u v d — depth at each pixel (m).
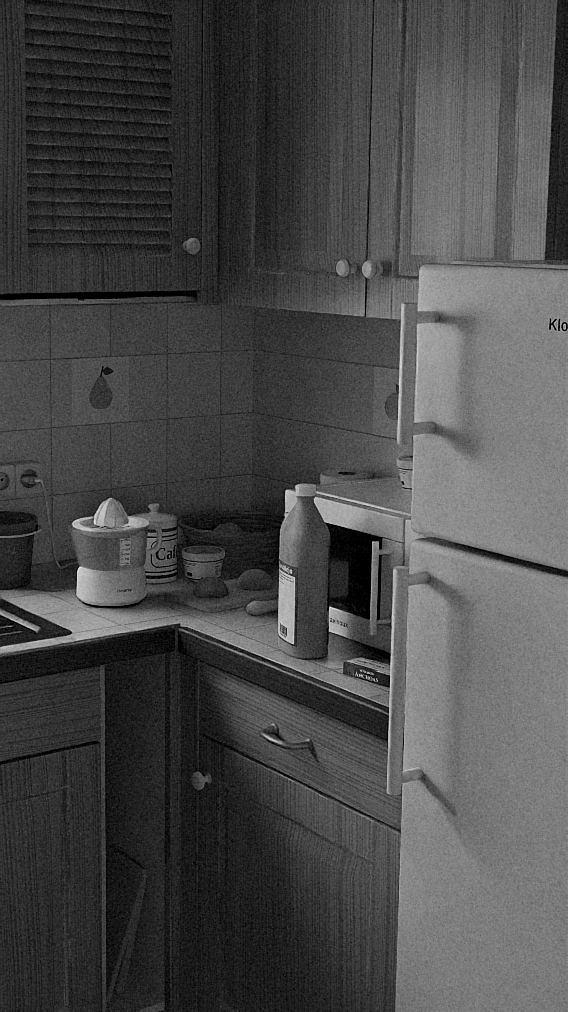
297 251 2.900
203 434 3.545
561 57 2.343
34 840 2.744
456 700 2.168
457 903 2.210
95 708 2.777
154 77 2.955
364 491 2.807
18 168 2.807
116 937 3.002
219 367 3.543
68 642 2.718
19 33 2.767
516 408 2.016
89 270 2.931
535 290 1.968
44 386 3.274
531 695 2.046
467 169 2.510
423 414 2.165
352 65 2.715
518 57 2.404
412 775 2.229
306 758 2.580
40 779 2.730
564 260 2.284
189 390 3.502
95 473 3.385
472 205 2.509
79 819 2.795
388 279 2.694
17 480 3.223
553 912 2.053
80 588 2.977
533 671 2.039
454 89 2.516
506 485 2.045
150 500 3.485
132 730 3.008
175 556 3.179
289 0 2.851
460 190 2.528
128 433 3.421
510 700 2.080
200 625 2.844
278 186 2.926
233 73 3.006
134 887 2.998
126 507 3.449
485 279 2.039
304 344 3.432
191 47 2.989
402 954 2.324
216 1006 2.893
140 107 2.945
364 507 2.659
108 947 3.014
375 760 2.430
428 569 2.189
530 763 2.060
